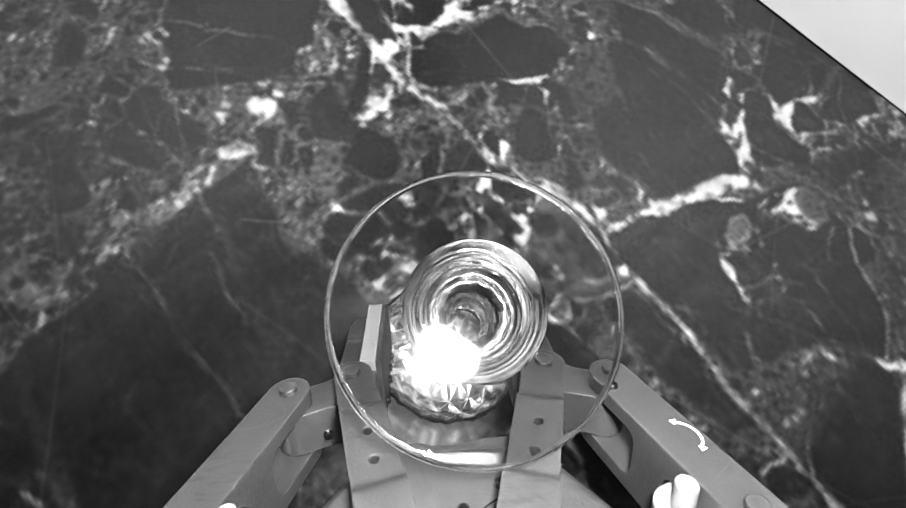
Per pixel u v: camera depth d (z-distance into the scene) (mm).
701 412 262
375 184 290
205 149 291
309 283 271
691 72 323
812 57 331
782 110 318
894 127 318
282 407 132
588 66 320
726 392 265
